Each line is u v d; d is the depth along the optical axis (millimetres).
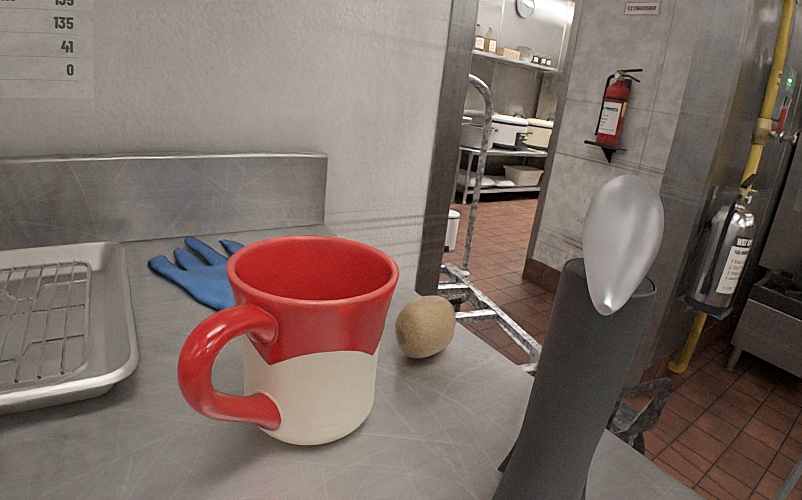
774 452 1459
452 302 2108
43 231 421
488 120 1927
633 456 254
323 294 282
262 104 541
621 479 236
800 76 1840
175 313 351
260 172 540
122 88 446
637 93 2133
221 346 175
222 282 397
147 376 274
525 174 5150
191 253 469
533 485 182
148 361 288
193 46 473
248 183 536
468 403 290
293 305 193
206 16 469
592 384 164
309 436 228
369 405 252
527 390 310
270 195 557
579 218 2505
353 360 222
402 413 274
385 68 621
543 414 179
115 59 433
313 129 591
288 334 202
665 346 1778
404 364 325
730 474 1355
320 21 545
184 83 481
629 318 154
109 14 414
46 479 186
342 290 280
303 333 201
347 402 231
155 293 377
